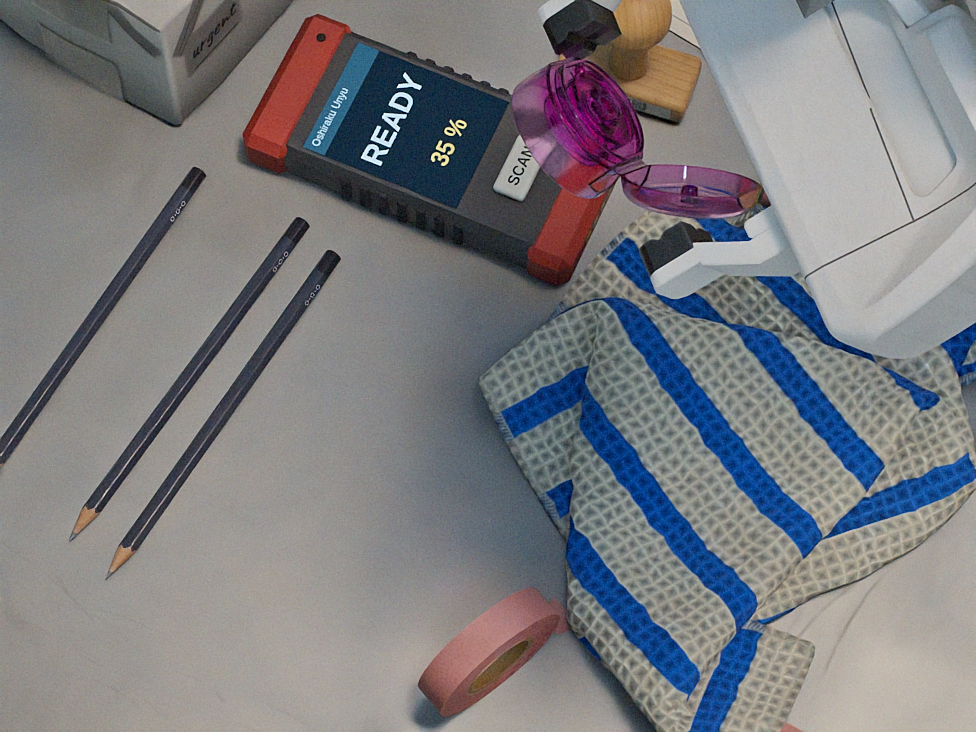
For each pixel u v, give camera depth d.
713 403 1.083
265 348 1.101
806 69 0.721
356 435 1.095
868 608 1.071
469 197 1.114
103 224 1.130
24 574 1.067
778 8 0.728
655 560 1.058
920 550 1.081
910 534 1.070
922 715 1.054
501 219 1.111
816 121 0.717
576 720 1.049
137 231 1.129
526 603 1.010
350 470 1.089
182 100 1.132
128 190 1.137
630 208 1.140
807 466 1.068
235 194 1.138
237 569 1.071
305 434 1.095
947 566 1.079
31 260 1.123
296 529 1.078
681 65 1.149
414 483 1.087
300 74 1.135
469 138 1.125
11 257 1.123
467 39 1.171
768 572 1.045
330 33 1.143
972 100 0.682
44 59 1.161
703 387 1.084
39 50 1.163
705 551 1.059
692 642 1.031
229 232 1.130
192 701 1.048
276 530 1.078
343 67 1.138
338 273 1.124
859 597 1.073
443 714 1.023
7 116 1.150
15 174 1.139
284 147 1.122
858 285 0.702
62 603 1.063
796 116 0.720
